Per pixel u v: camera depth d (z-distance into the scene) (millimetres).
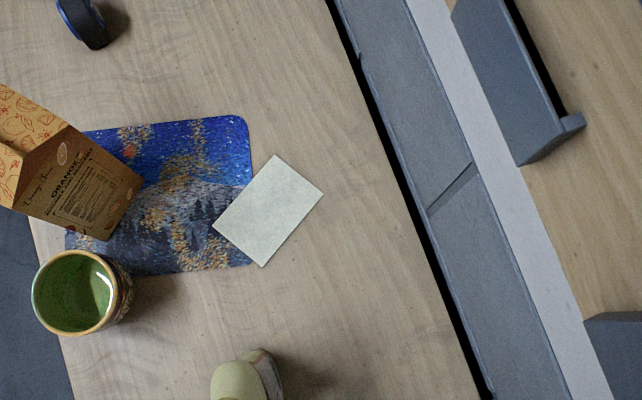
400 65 538
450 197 537
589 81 233
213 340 626
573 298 337
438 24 402
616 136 227
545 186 307
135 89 687
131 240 646
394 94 599
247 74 690
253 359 533
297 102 683
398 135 647
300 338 626
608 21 207
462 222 515
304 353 623
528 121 271
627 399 263
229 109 681
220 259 642
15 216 1570
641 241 234
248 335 627
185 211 653
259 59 694
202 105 682
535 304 403
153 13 708
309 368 619
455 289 642
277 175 661
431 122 503
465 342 670
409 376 617
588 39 223
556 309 368
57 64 694
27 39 701
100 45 688
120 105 683
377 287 637
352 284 638
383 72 613
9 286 1530
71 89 687
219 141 670
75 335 543
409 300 634
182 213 653
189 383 616
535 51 268
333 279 639
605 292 280
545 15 248
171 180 661
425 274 640
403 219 653
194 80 689
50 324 547
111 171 572
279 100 683
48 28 704
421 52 463
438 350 623
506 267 439
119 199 621
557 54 250
